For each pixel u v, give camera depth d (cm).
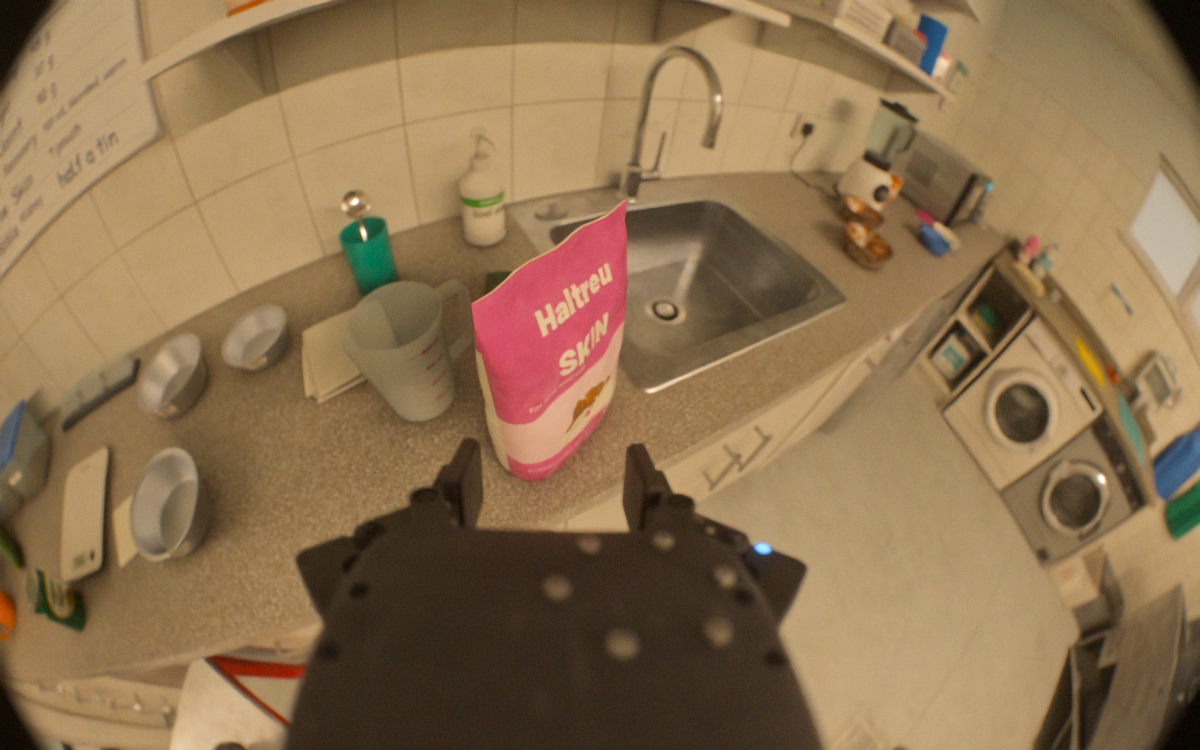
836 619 116.9
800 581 10.2
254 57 29.7
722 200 90.6
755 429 81.9
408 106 53.3
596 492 44.9
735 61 74.0
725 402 54.4
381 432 45.7
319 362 48.8
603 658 6.0
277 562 33.9
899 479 154.7
